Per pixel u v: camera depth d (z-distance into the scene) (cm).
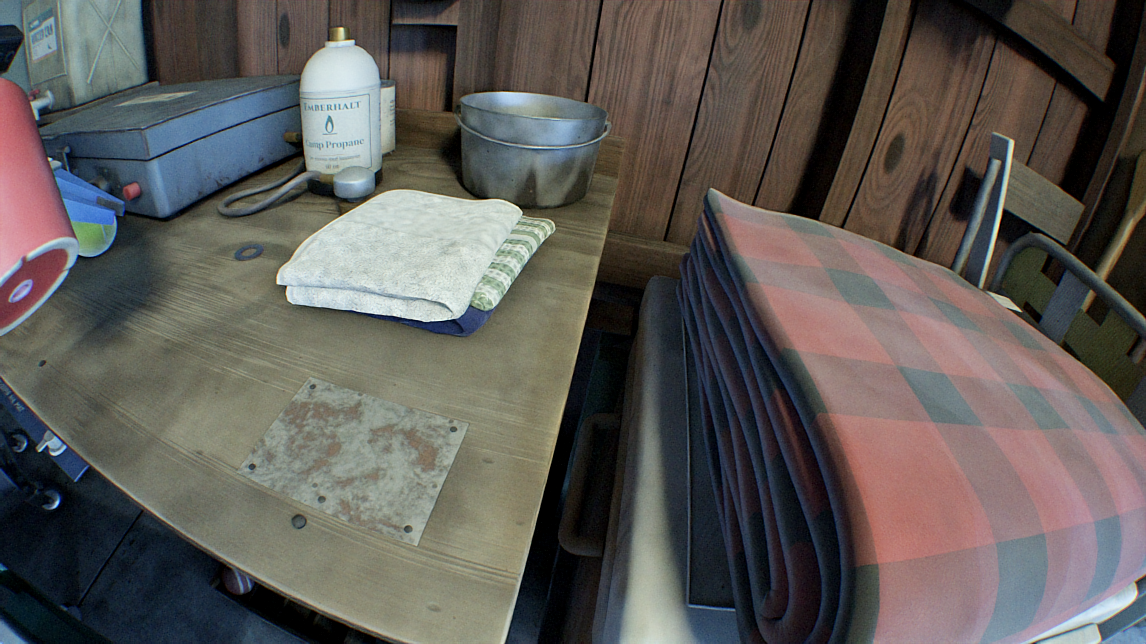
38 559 51.1
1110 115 37.1
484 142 45.3
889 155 62.1
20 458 67.9
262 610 66.7
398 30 64.8
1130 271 35.3
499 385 27.3
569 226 47.6
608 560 26.8
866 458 14.1
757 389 21.3
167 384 22.0
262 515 17.4
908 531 11.4
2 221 8.4
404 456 22.0
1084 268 33.1
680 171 72.5
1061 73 40.3
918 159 60.8
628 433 35.3
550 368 29.2
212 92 44.7
